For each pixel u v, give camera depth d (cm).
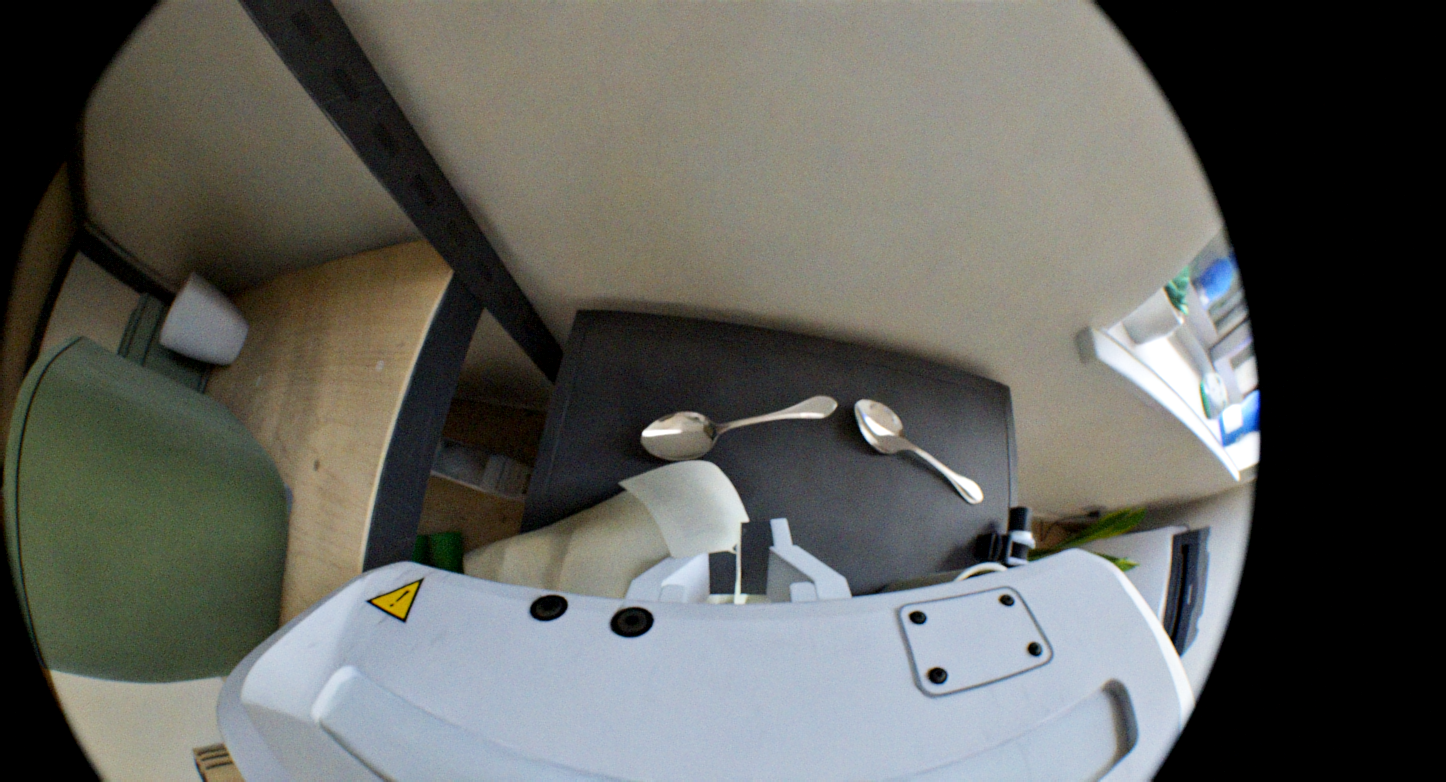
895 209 13.6
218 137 8.8
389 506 17.1
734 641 5.3
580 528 21.8
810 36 7.1
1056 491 46.1
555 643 5.8
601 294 29.1
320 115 11.2
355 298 20.9
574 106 12.9
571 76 11.2
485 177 17.9
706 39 8.6
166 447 8.0
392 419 17.1
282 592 15.5
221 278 30.1
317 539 16.0
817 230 17.2
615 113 13.1
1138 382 8.3
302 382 19.8
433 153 15.8
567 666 5.3
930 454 20.8
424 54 9.3
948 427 20.9
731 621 5.8
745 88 10.5
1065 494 46.0
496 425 63.6
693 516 11.0
